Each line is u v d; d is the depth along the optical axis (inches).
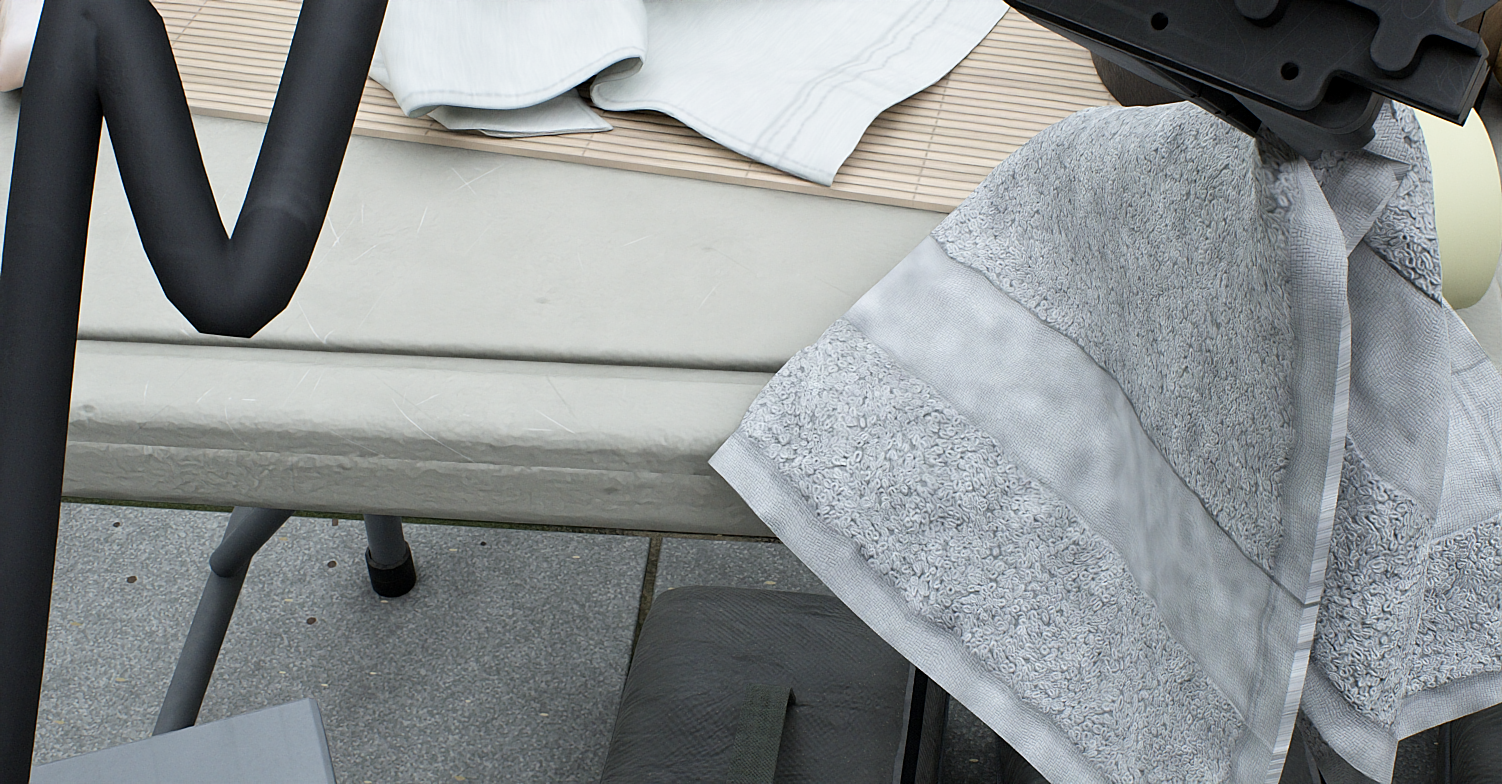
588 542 56.60
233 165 22.24
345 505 20.10
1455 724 48.13
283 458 19.69
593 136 22.30
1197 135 15.83
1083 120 18.64
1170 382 16.65
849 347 19.30
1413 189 14.74
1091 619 18.19
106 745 51.71
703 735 46.30
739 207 21.52
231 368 19.85
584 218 21.44
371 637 54.23
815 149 21.57
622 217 21.44
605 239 21.18
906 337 19.36
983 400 18.83
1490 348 19.73
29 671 5.20
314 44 5.03
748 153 21.71
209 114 22.91
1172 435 16.75
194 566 56.16
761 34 23.53
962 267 19.77
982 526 18.51
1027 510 18.47
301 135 5.03
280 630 54.45
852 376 19.07
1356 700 16.45
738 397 19.42
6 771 5.23
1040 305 19.26
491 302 20.49
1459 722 47.89
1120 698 17.72
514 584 55.52
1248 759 15.96
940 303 19.60
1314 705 16.69
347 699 52.73
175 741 16.57
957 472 18.56
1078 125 18.66
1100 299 18.28
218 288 5.02
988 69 23.09
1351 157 14.64
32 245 4.97
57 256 4.99
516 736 51.80
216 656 38.74
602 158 22.00
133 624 54.66
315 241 5.12
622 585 55.43
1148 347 17.10
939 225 20.17
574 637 54.14
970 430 18.68
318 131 5.04
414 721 52.18
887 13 23.73
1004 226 19.72
